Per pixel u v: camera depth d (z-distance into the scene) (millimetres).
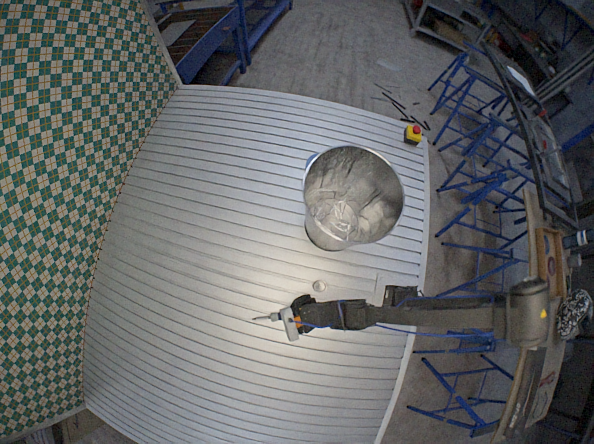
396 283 723
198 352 630
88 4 277
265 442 535
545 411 436
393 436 1098
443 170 1799
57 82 329
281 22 2444
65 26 251
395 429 1121
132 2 435
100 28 381
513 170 843
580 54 940
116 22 428
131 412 506
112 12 385
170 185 817
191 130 886
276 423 562
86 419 562
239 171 832
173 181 810
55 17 199
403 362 647
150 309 670
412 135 864
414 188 858
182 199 802
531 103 1813
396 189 519
